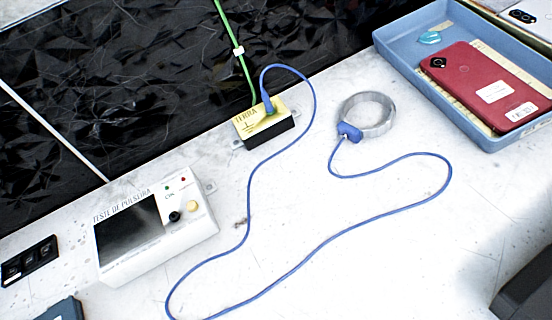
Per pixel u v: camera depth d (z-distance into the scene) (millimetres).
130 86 447
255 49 486
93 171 505
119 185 515
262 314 372
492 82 454
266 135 489
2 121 409
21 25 359
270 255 406
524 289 289
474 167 410
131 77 439
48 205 509
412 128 458
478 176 403
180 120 510
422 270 361
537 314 278
